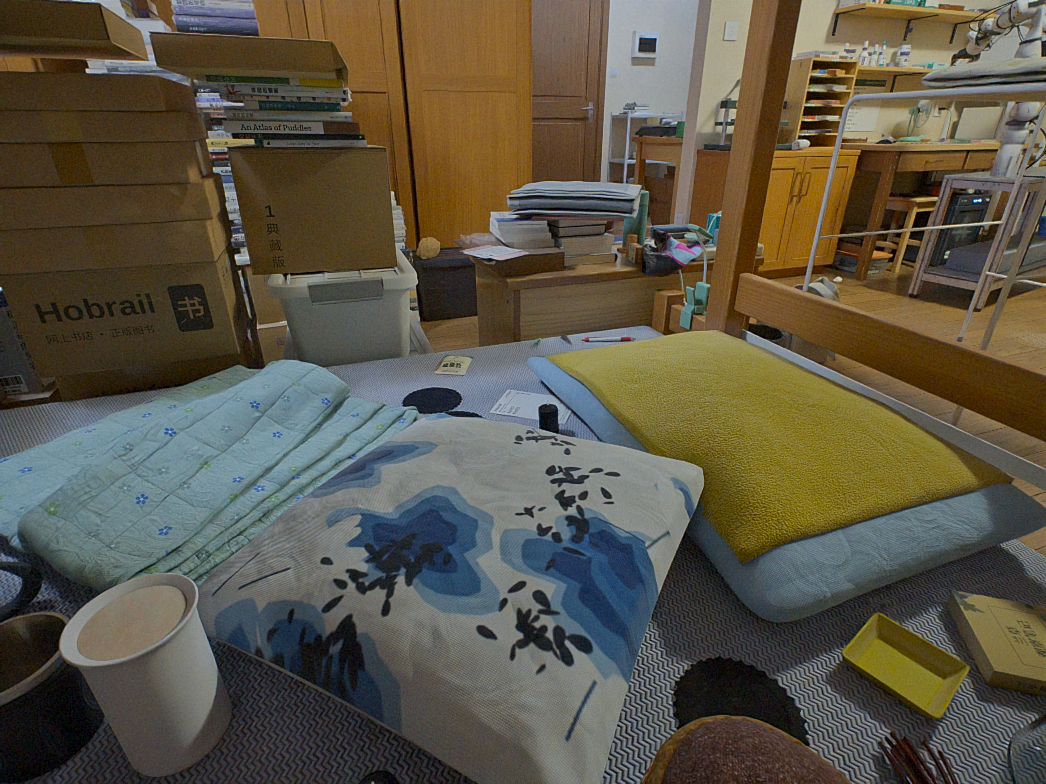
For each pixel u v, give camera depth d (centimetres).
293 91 108.3
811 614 56.1
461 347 230.2
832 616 60.6
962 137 375.4
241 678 53.9
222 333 112.9
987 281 266.2
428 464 63.9
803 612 54.9
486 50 245.3
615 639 45.5
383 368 123.1
